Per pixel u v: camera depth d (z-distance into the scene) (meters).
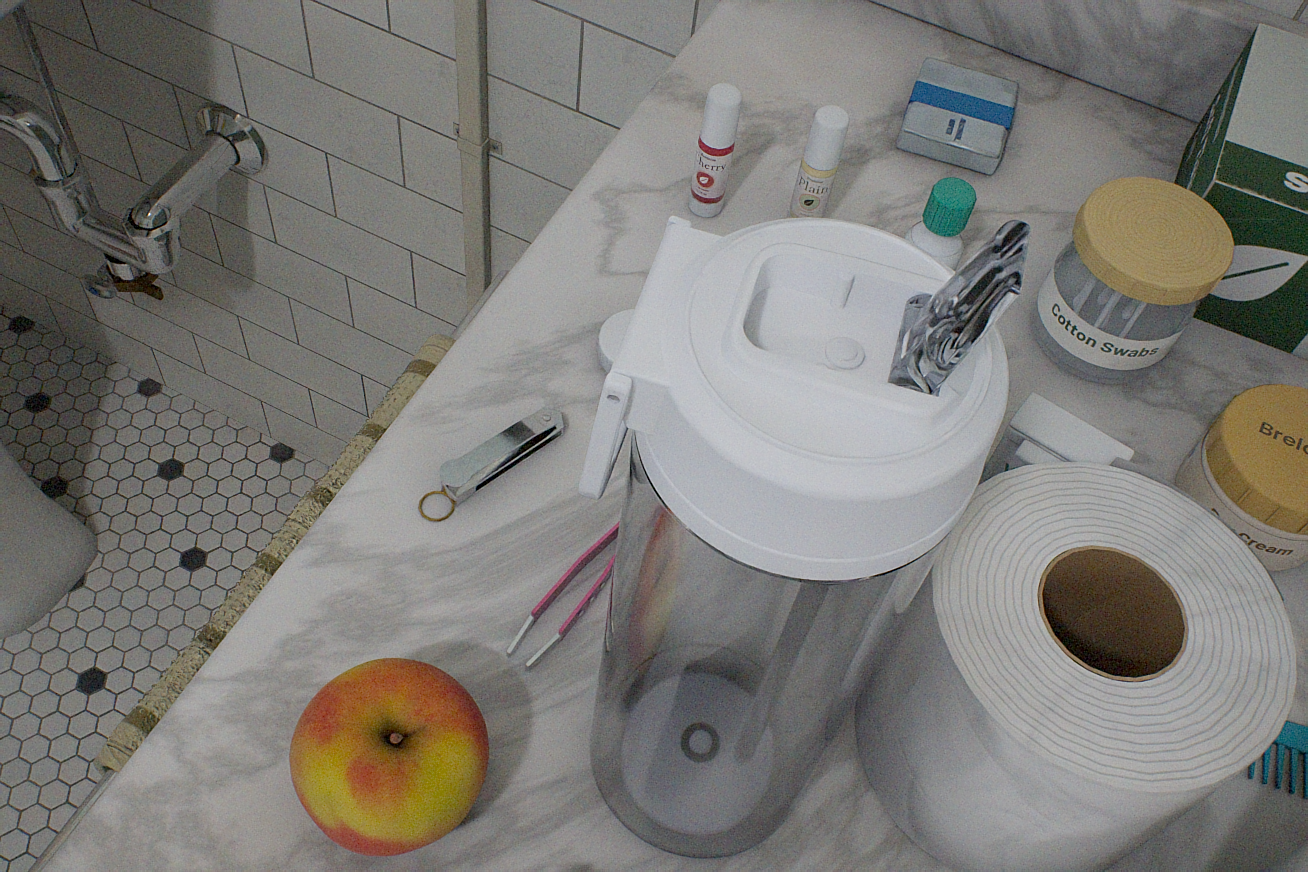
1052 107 0.656
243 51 1.001
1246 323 0.571
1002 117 0.626
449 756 0.385
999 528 0.387
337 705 0.387
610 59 0.832
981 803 0.385
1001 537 0.385
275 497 1.471
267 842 0.415
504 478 0.501
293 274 1.215
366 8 0.902
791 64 0.657
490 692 0.451
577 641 0.464
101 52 1.091
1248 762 0.352
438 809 0.383
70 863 0.407
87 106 1.163
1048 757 0.347
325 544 0.478
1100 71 0.659
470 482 0.491
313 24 0.940
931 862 0.430
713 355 0.247
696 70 0.648
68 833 0.520
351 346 1.267
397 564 0.476
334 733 0.381
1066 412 0.486
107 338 1.519
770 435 0.237
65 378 1.538
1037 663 0.363
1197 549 0.389
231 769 0.427
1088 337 0.534
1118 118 0.655
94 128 1.186
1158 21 0.626
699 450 0.244
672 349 0.249
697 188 0.577
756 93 0.642
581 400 0.526
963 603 0.371
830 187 0.565
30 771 1.273
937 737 0.384
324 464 1.502
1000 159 0.630
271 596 0.464
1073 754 0.348
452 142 0.966
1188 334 0.576
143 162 1.190
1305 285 0.543
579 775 0.436
